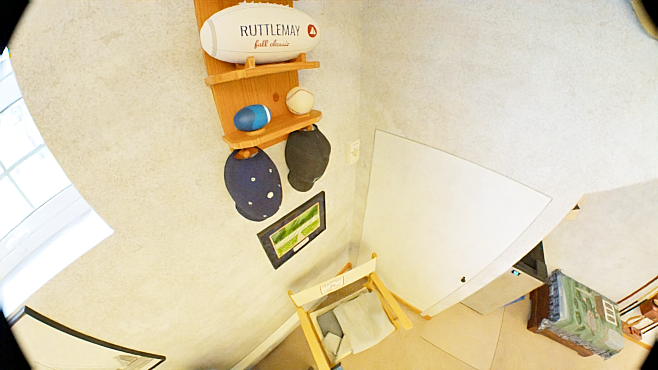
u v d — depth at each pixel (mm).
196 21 217
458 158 570
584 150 247
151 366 318
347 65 588
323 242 1040
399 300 1359
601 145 201
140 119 222
